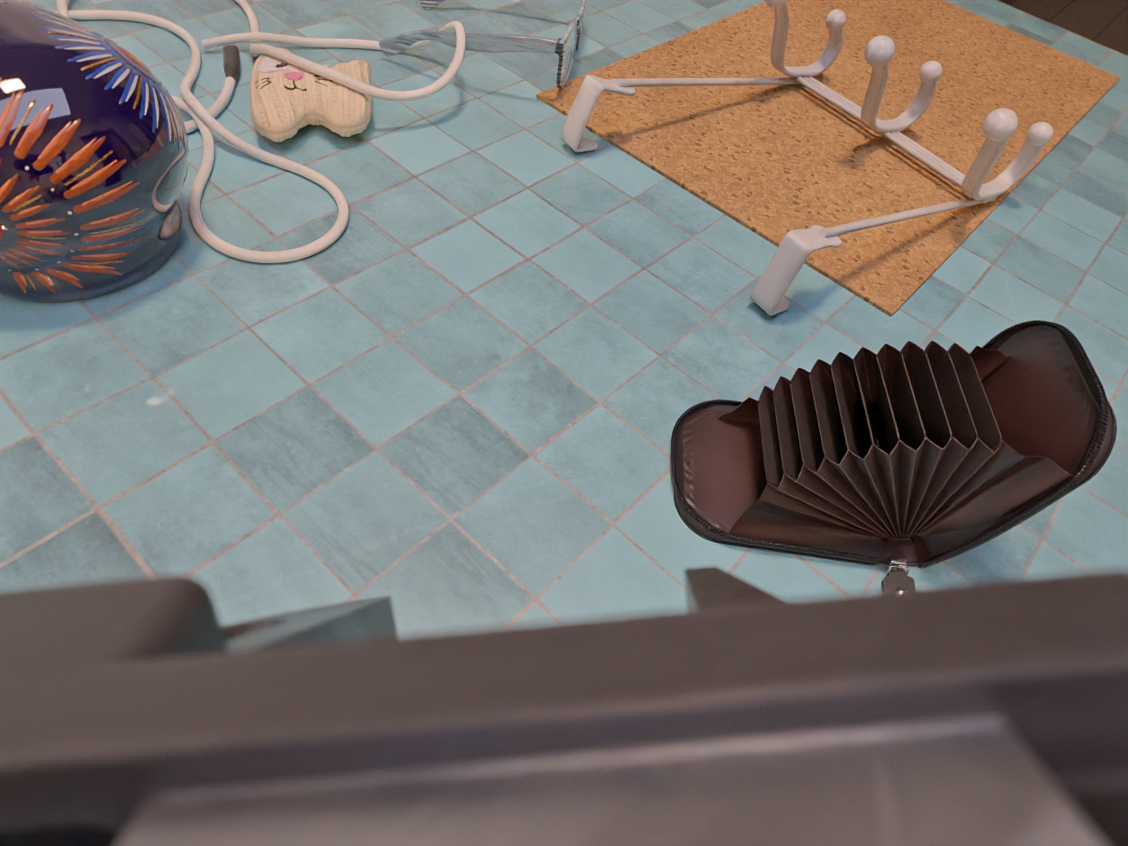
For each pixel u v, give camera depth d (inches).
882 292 18.58
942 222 21.06
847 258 19.28
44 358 13.76
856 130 23.80
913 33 29.69
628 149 21.08
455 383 14.82
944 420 11.79
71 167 12.61
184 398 13.65
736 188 20.62
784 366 16.52
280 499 12.63
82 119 12.63
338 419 13.85
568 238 18.29
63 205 12.78
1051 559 14.21
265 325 15.06
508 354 15.53
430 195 18.58
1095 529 14.84
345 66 19.86
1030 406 12.33
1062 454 11.49
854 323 17.83
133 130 13.32
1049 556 14.25
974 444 11.41
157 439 13.02
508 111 21.65
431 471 13.43
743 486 14.07
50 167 12.42
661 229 19.09
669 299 17.39
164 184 14.20
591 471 13.94
